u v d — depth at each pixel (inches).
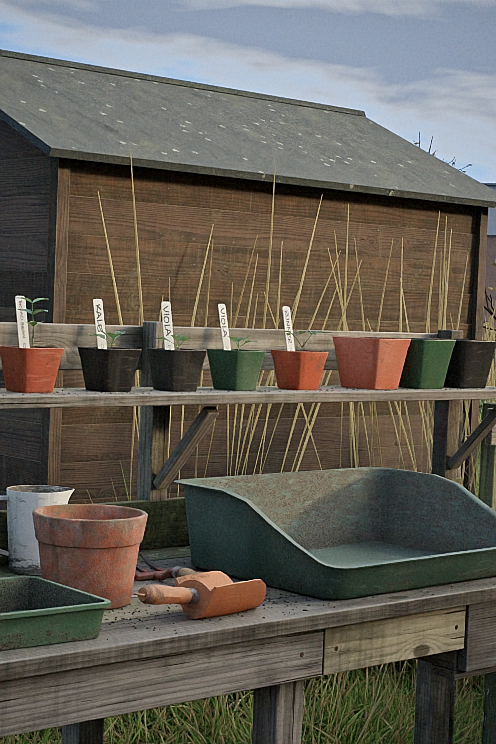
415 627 103.31
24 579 92.84
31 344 111.33
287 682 96.52
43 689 82.63
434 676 139.90
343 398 120.65
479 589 106.71
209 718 181.92
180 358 111.31
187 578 94.45
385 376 126.32
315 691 192.34
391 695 182.97
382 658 101.22
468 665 107.33
